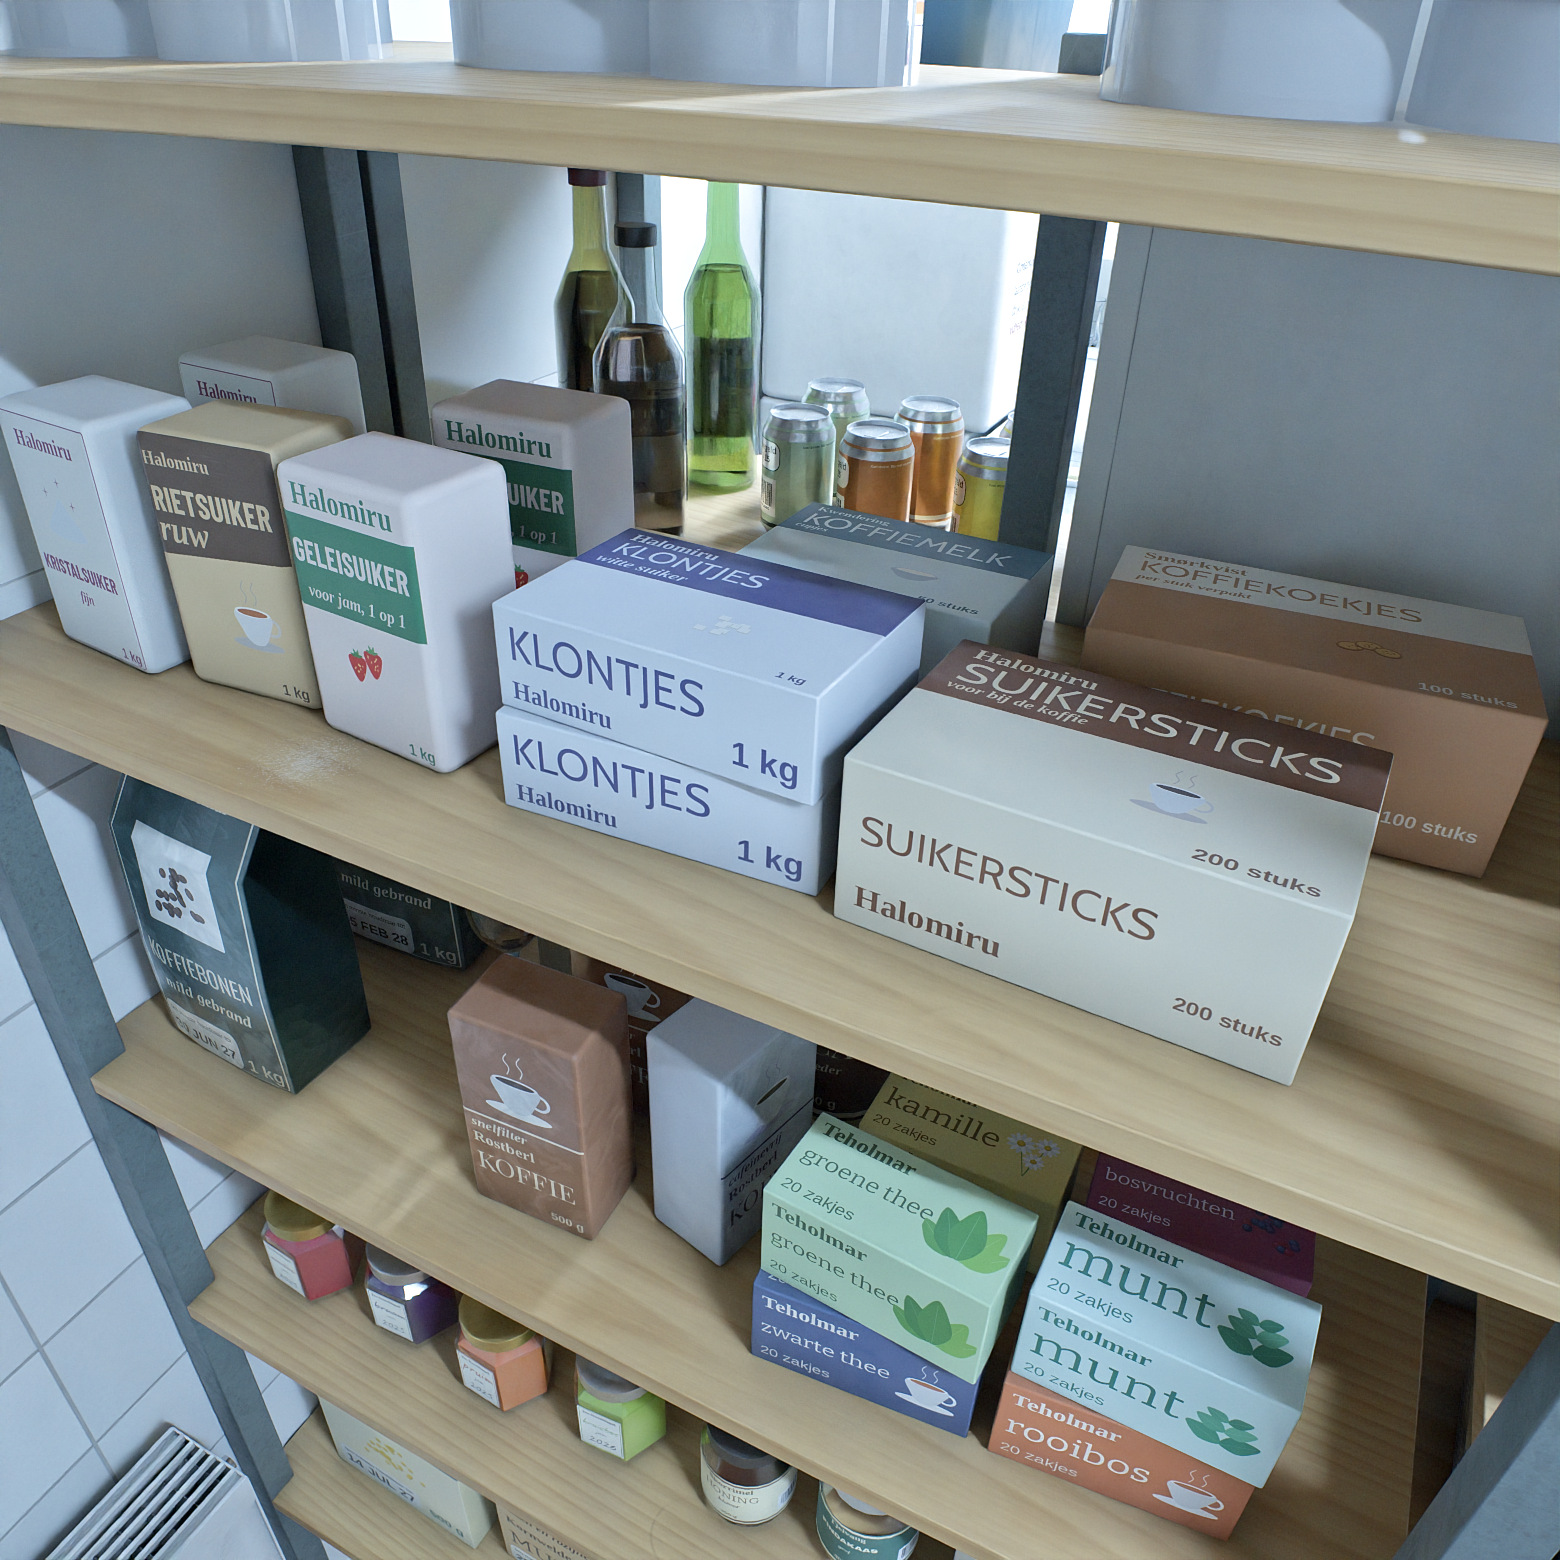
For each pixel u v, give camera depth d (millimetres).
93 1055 885
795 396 1599
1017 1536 640
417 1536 1217
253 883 778
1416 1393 712
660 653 519
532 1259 775
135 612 682
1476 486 659
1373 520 692
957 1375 640
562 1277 765
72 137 723
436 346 1059
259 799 605
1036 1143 777
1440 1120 451
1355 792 485
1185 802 475
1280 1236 721
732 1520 898
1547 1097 462
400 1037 935
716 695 514
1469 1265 404
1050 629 797
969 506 1012
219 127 411
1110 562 777
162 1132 1018
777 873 555
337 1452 1286
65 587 710
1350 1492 662
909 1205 648
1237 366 686
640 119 343
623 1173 805
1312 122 397
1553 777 662
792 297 1533
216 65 502
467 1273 765
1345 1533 643
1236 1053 468
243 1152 837
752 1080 706
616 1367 724
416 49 677
